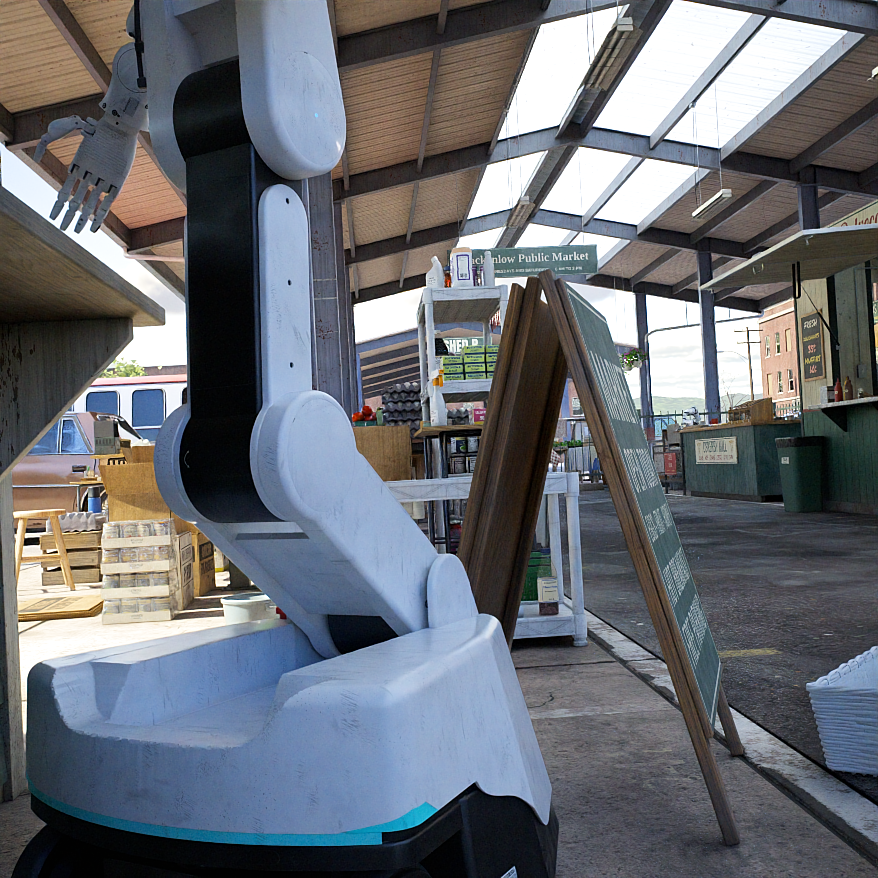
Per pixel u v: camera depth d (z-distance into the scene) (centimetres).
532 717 245.4
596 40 1298.0
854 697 184.8
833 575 477.9
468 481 332.5
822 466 931.1
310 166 128.0
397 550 139.6
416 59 1200.9
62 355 188.3
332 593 141.9
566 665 306.5
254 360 124.3
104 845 115.3
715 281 867.3
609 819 174.5
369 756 105.1
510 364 173.9
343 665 118.4
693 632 180.3
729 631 346.8
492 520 176.0
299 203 131.1
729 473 1210.0
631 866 154.1
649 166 1778.7
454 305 537.0
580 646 333.7
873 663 213.5
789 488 942.2
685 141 1635.6
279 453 119.9
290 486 120.8
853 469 886.0
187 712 133.6
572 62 1354.3
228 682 140.6
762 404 1135.0
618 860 156.7
